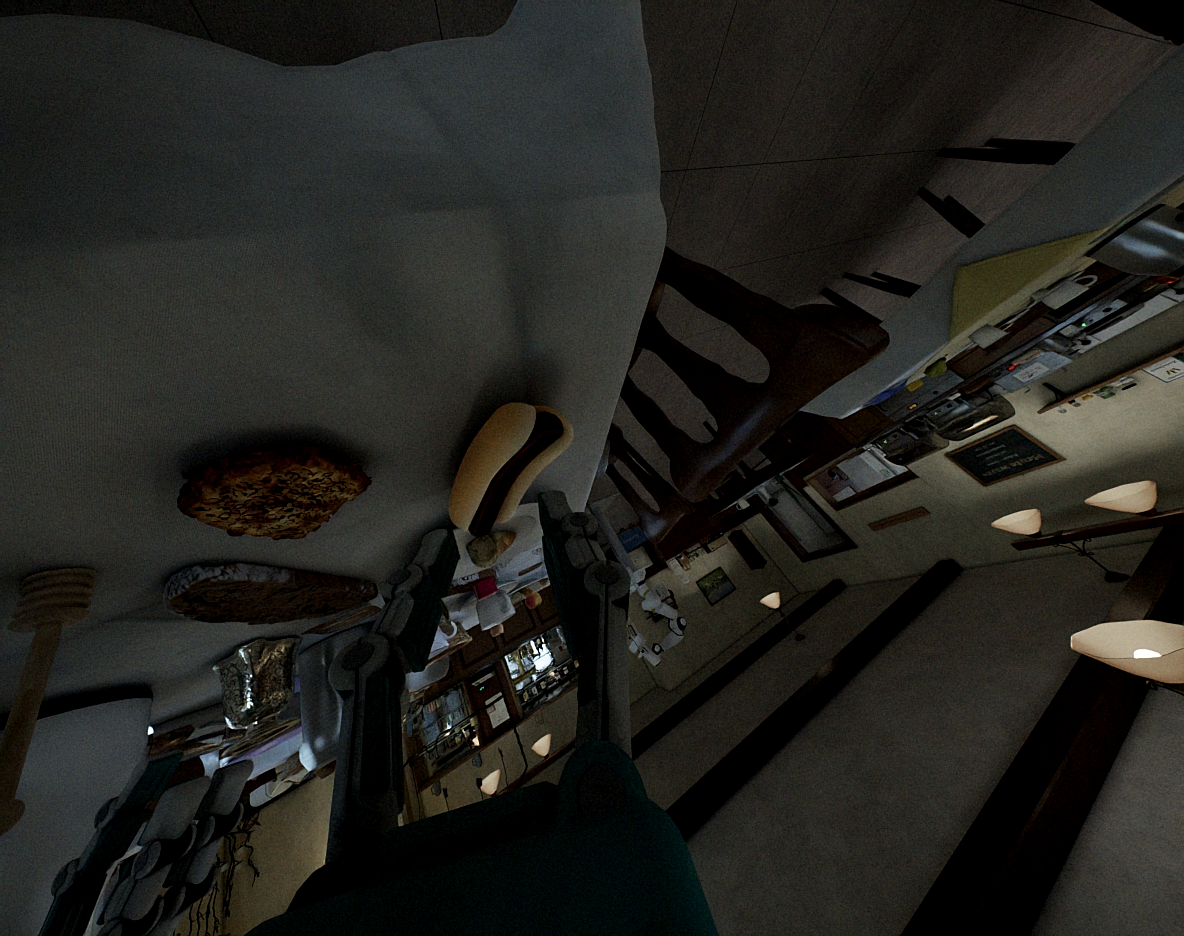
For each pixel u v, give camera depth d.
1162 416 2.244
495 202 0.123
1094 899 1.106
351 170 0.116
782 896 1.618
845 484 5.236
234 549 0.200
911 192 1.450
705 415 2.650
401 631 0.090
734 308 0.441
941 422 2.978
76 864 0.187
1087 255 0.869
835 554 4.936
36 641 0.139
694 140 0.805
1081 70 1.321
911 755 1.929
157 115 0.117
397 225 0.111
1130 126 0.659
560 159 0.144
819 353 0.378
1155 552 2.157
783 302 1.714
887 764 1.958
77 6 0.361
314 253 0.105
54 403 0.103
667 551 5.569
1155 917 1.013
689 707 3.948
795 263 1.467
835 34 0.762
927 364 1.230
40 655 0.138
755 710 3.238
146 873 0.168
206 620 0.227
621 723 0.061
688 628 5.406
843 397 1.326
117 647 0.224
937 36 0.891
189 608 0.208
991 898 1.145
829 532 7.238
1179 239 0.749
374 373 0.148
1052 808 1.296
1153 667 1.135
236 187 0.102
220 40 0.416
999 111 1.283
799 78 0.805
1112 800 1.301
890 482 4.037
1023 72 1.169
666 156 0.804
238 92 0.144
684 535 5.755
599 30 0.171
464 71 0.187
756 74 0.750
